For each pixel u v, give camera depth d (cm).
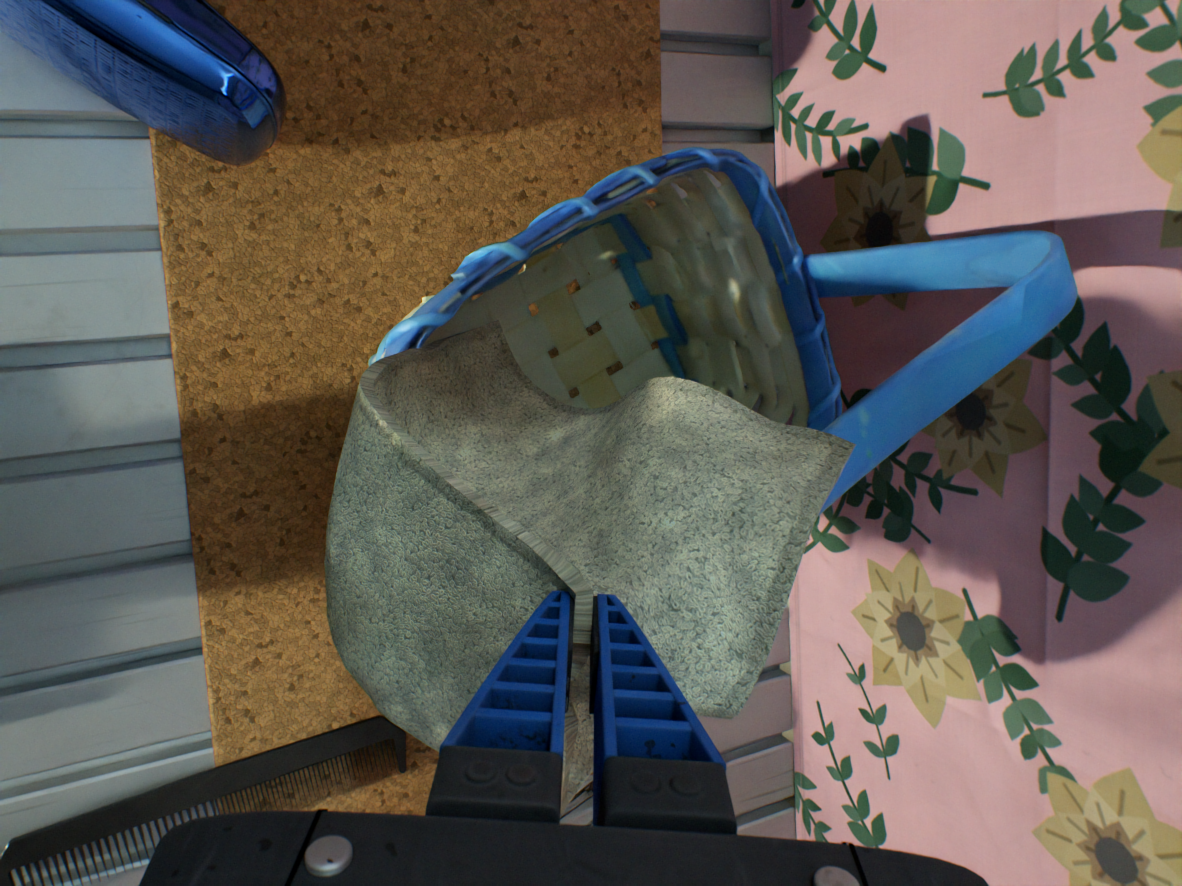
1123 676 33.4
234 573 39.3
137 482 37.5
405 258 40.7
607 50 43.4
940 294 39.2
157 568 38.3
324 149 38.6
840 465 22.0
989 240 29.2
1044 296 25.5
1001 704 39.1
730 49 48.0
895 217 41.1
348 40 38.4
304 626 40.9
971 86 36.2
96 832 38.1
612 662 17.5
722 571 20.4
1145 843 33.5
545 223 30.4
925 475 41.5
